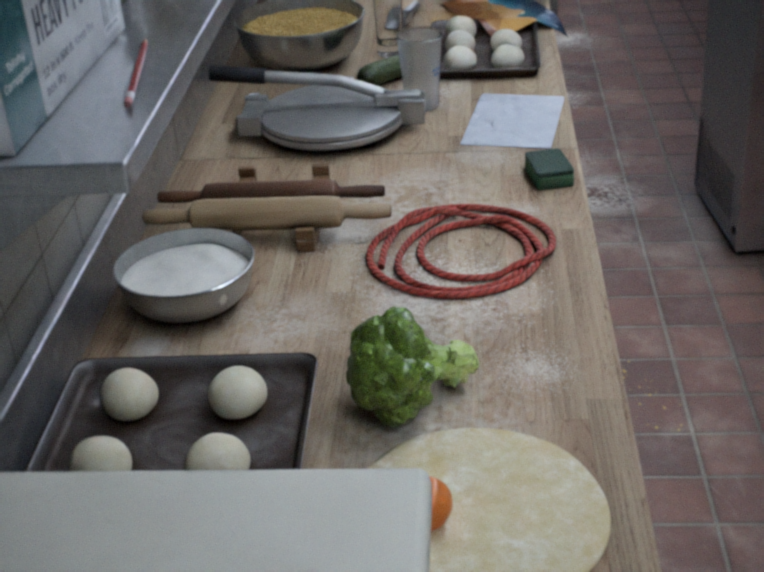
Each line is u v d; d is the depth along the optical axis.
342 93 2.334
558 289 1.743
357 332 1.478
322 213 1.871
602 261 3.609
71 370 1.590
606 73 4.950
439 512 1.288
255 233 1.952
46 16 1.031
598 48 5.213
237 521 0.957
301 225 1.885
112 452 1.392
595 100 4.705
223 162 2.204
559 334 1.640
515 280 1.751
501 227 1.907
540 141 2.196
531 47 2.631
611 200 3.953
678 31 5.341
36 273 1.559
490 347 1.622
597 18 5.562
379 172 2.126
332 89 2.360
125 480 1.010
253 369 1.599
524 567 1.256
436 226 1.935
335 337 1.667
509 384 1.546
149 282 1.720
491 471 1.394
